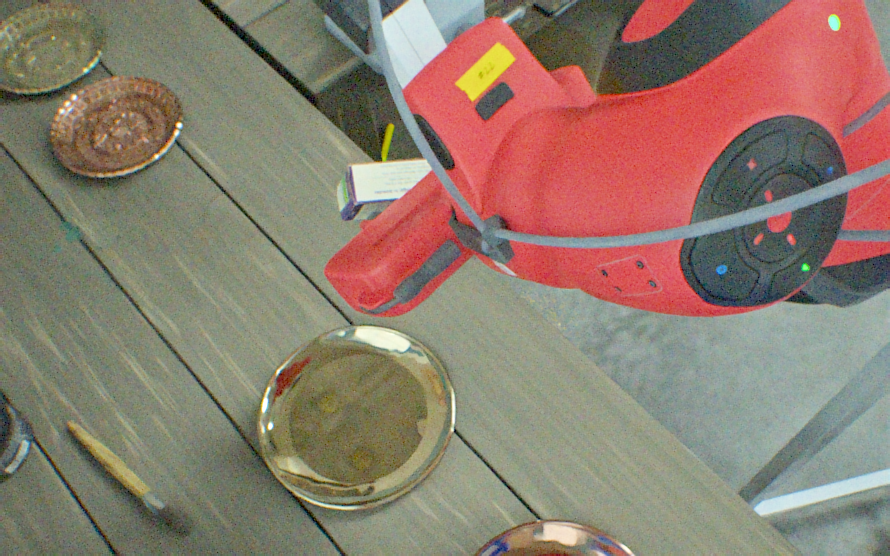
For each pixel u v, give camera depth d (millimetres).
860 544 1505
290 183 850
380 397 736
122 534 688
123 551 682
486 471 706
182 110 897
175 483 707
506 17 880
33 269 808
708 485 698
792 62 282
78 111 889
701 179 257
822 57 288
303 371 745
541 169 332
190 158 881
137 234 824
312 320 776
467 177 363
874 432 1602
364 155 864
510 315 775
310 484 695
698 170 257
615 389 739
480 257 405
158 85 895
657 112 287
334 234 820
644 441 716
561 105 375
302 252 811
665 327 1714
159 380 751
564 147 316
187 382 750
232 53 934
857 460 1577
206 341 768
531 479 703
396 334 752
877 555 1496
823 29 292
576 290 1758
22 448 709
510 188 348
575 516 688
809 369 1665
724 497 693
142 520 693
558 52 1768
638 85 308
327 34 945
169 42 943
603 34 1791
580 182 300
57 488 707
